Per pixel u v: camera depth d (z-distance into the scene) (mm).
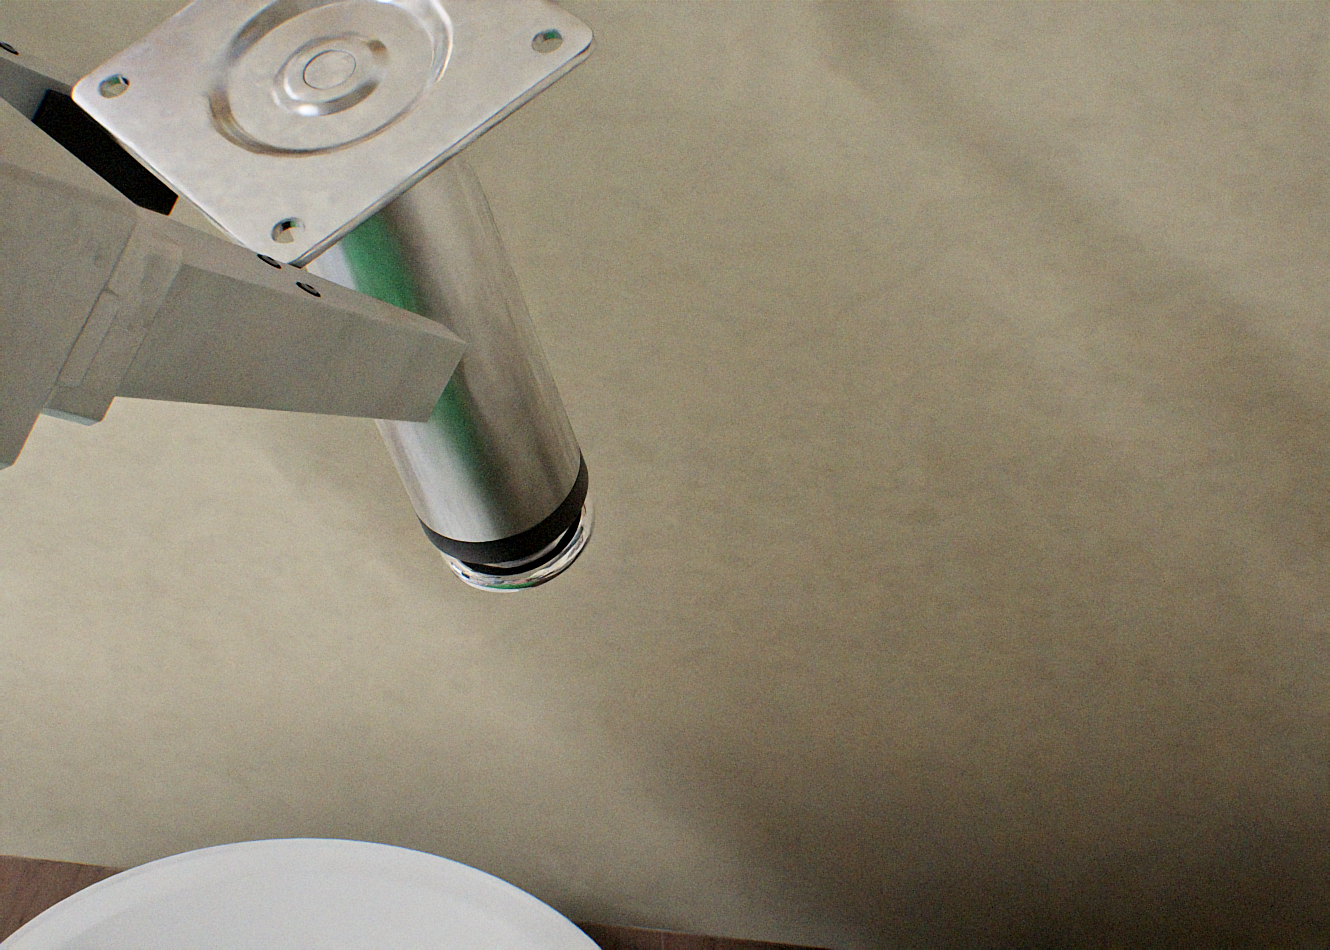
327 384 443
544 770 711
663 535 669
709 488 661
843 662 684
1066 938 723
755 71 603
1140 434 641
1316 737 682
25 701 715
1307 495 646
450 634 691
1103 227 615
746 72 603
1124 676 678
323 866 683
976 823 706
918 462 651
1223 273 618
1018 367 635
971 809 704
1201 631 669
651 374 646
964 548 663
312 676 702
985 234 618
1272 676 673
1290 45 588
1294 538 652
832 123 608
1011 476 651
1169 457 644
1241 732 683
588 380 648
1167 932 719
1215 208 609
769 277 629
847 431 649
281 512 676
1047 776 696
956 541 662
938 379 639
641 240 627
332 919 677
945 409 643
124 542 686
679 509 665
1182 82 595
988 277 624
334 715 708
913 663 682
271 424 663
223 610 694
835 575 670
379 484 669
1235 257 615
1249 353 628
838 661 684
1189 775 692
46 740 721
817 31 597
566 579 679
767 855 718
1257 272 617
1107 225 614
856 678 686
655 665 690
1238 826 698
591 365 646
